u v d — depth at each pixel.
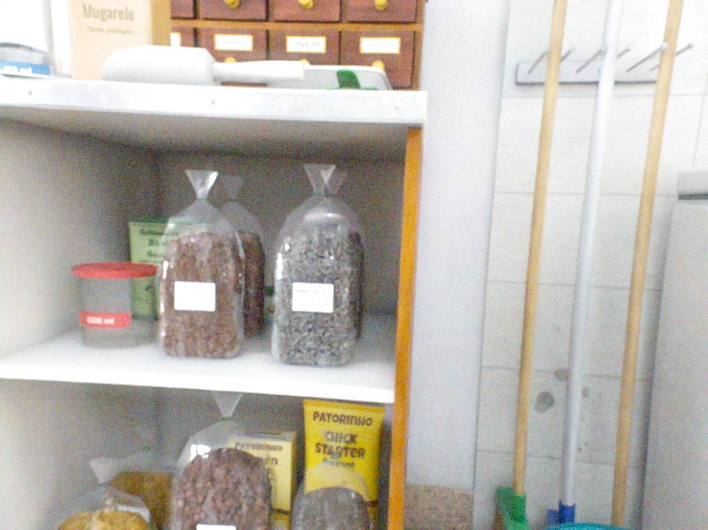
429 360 1.369
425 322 1.358
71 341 0.987
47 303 0.996
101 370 0.833
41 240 0.973
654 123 1.088
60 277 1.026
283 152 1.187
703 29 1.206
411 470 1.408
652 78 1.211
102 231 1.144
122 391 1.256
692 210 1.106
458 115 1.291
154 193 1.347
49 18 1.240
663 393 1.185
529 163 1.273
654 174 1.096
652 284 1.276
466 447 1.385
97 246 1.130
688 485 1.076
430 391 1.378
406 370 0.764
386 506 1.287
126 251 1.236
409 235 0.741
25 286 0.943
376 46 1.070
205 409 1.415
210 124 0.795
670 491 1.145
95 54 0.880
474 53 1.272
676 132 1.234
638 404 1.312
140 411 1.342
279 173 1.320
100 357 0.897
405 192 0.735
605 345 1.304
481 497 1.381
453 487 1.401
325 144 0.985
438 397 1.377
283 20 1.089
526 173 1.277
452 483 1.400
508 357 1.332
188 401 1.417
